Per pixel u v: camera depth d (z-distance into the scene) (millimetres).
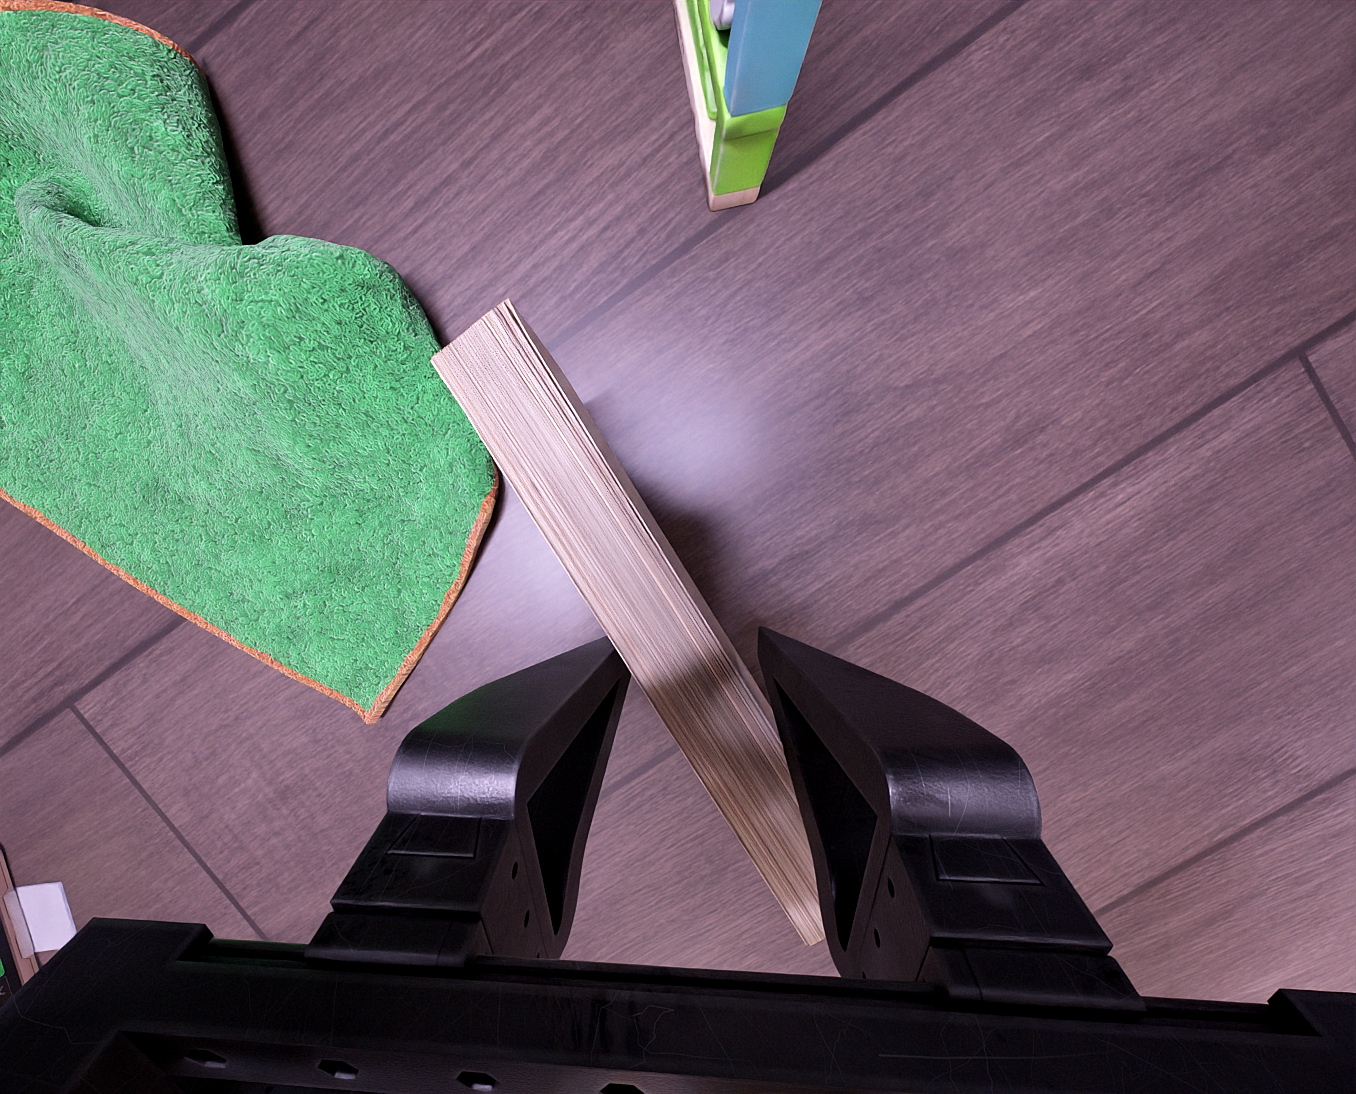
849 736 76
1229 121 196
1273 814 226
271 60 202
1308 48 192
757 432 213
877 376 210
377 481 212
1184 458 210
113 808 240
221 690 232
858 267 205
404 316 189
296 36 201
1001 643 221
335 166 206
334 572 220
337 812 238
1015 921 54
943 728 73
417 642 222
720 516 218
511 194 205
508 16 198
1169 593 217
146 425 215
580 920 241
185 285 168
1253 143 196
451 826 67
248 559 221
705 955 241
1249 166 197
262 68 202
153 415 213
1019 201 201
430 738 72
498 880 62
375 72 201
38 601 230
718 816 233
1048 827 230
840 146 200
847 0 194
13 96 181
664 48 198
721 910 238
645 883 238
